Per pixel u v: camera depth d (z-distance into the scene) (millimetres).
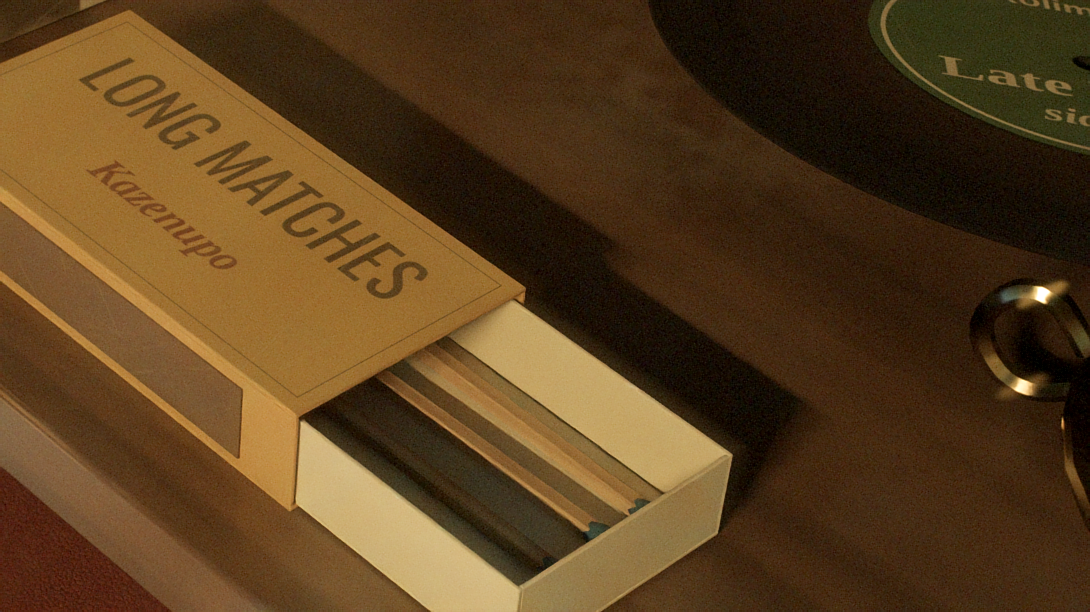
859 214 552
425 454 484
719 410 503
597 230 540
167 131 514
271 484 473
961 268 542
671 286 529
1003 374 506
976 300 535
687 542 471
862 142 516
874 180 503
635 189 551
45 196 496
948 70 552
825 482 492
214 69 531
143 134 513
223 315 477
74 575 917
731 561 474
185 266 486
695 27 549
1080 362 524
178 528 467
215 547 465
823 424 503
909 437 503
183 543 465
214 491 475
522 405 497
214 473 478
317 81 568
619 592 462
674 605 465
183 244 490
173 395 483
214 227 495
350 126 557
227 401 472
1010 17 581
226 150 512
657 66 584
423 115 562
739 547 477
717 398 506
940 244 547
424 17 589
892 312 530
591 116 568
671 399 504
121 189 500
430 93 568
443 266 493
